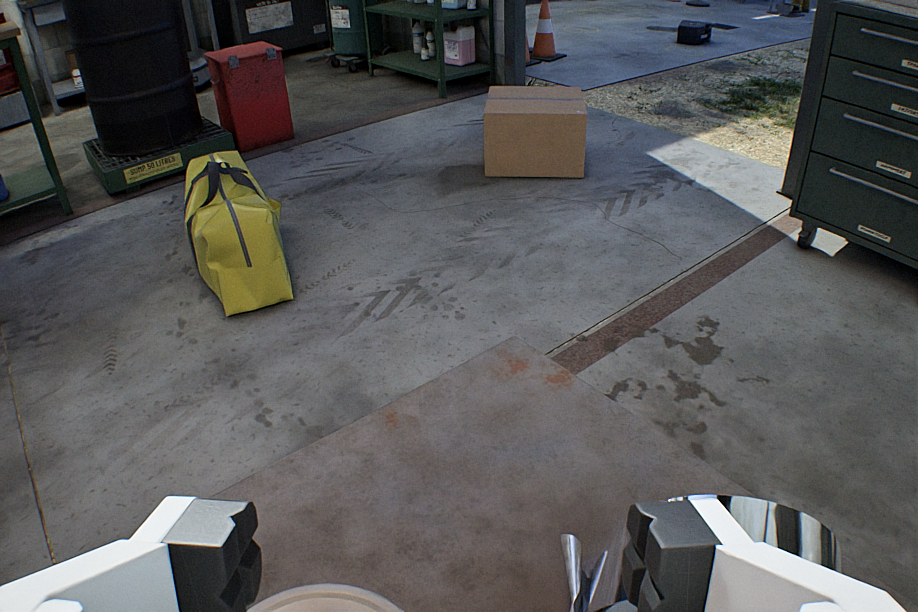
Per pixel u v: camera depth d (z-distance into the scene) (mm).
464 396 487
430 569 364
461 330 1964
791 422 1566
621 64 4682
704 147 3191
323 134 3556
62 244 2608
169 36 2901
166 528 89
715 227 2457
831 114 1957
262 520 396
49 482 1486
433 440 451
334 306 2102
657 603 89
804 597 73
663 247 2338
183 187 3038
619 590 261
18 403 1742
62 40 4748
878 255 2244
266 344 1944
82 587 72
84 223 2773
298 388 1770
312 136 3539
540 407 474
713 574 86
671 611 89
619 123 3521
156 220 2739
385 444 449
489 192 2790
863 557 1216
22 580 70
